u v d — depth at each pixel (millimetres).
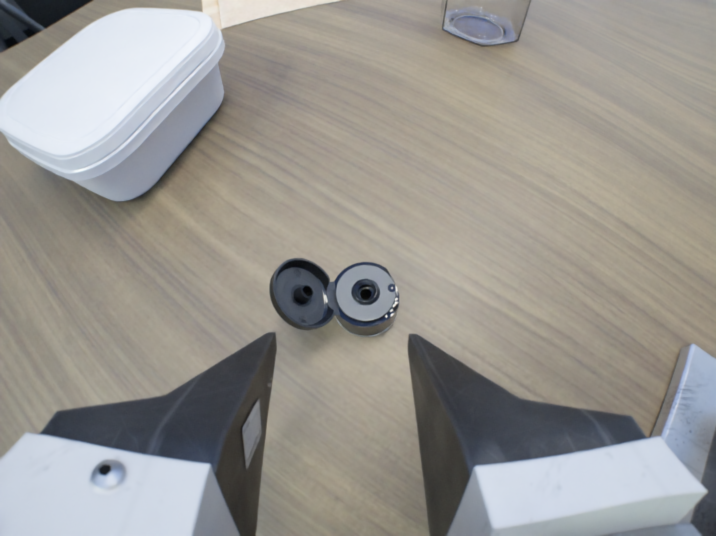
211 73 232
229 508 58
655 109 266
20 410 178
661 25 324
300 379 188
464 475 57
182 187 237
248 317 201
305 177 237
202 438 59
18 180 253
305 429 178
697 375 167
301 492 166
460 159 240
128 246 221
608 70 286
